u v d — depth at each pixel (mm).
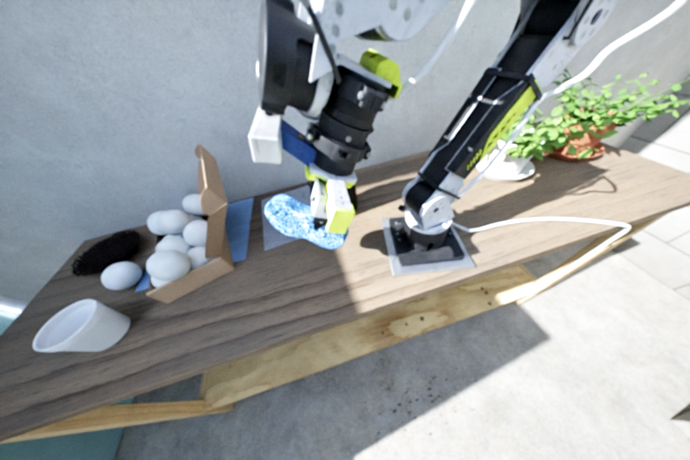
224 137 541
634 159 577
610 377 875
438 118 678
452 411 863
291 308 399
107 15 353
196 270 424
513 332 1031
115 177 537
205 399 818
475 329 1061
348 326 942
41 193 517
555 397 854
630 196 487
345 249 482
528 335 1015
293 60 134
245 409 951
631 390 841
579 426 791
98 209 584
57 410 329
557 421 807
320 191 211
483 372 938
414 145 729
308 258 477
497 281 1001
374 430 852
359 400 924
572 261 786
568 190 525
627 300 1067
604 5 197
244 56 438
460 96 643
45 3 328
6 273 648
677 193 476
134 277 465
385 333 903
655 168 542
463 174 301
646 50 712
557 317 1053
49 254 642
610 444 752
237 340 370
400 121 648
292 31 129
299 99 158
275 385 821
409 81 187
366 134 204
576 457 742
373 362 1016
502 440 791
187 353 365
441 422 844
